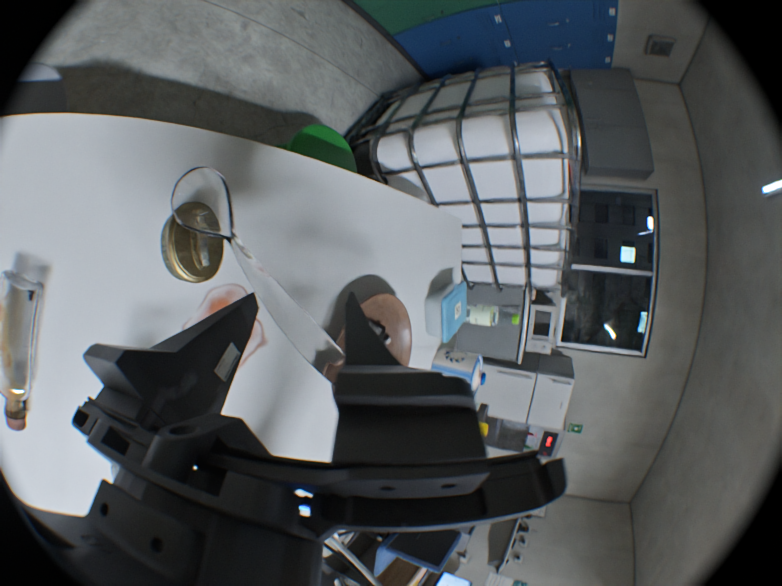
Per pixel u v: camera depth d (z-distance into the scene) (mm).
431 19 1245
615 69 1396
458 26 1286
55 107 126
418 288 678
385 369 59
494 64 1683
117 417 53
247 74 803
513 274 1488
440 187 1130
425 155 1010
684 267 1591
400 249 588
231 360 105
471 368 733
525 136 766
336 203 411
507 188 986
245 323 115
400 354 569
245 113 857
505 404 2295
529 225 1093
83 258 135
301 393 383
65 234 115
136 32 337
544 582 1286
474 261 1541
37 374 88
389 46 1580
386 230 536
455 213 1242
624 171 1718
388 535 1498
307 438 396
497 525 2205
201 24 534
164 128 178
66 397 114
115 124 132
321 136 704
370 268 504
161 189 194
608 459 2121
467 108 945
